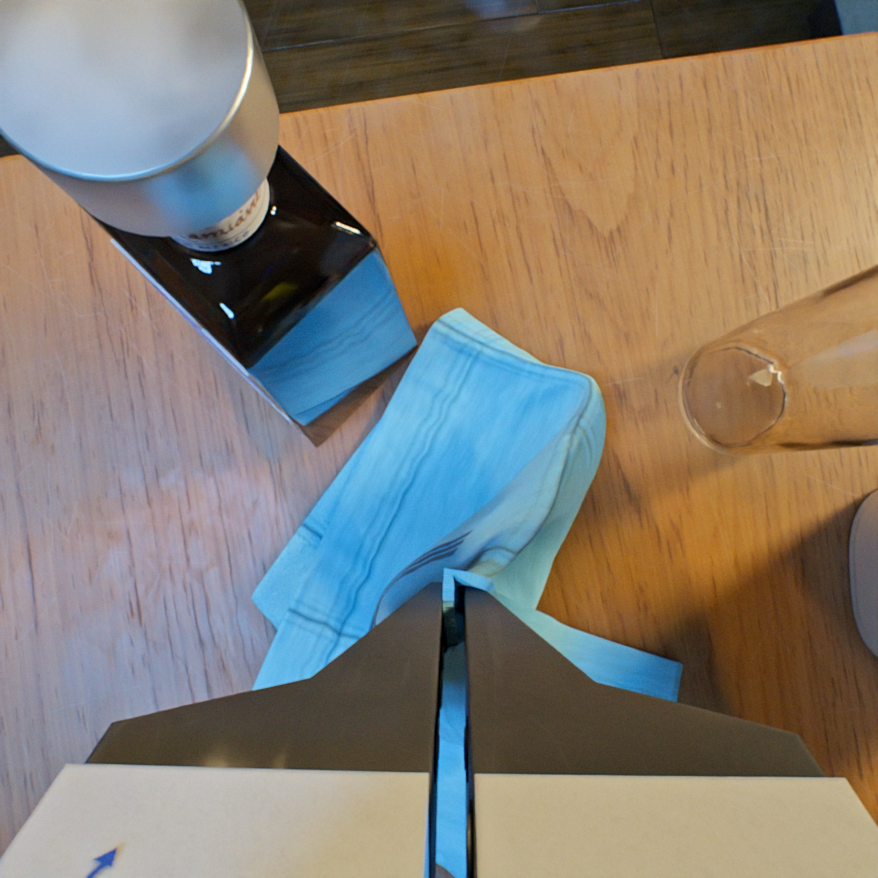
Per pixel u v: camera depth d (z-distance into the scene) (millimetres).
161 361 262
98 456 258
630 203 281
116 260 264
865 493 279
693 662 269
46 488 256
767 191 286
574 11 1033
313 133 273
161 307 264
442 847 224
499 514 164
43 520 255
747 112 288
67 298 262
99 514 257
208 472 261
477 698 79
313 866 54
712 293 281
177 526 258
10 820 246
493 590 120
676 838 56
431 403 264
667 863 54
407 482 262
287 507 262
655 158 283
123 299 263
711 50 1045
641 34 1039
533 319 274
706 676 269
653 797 60
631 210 281
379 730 71
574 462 182
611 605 268
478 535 158
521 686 82
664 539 272
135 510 258
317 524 259
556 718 74
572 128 281
